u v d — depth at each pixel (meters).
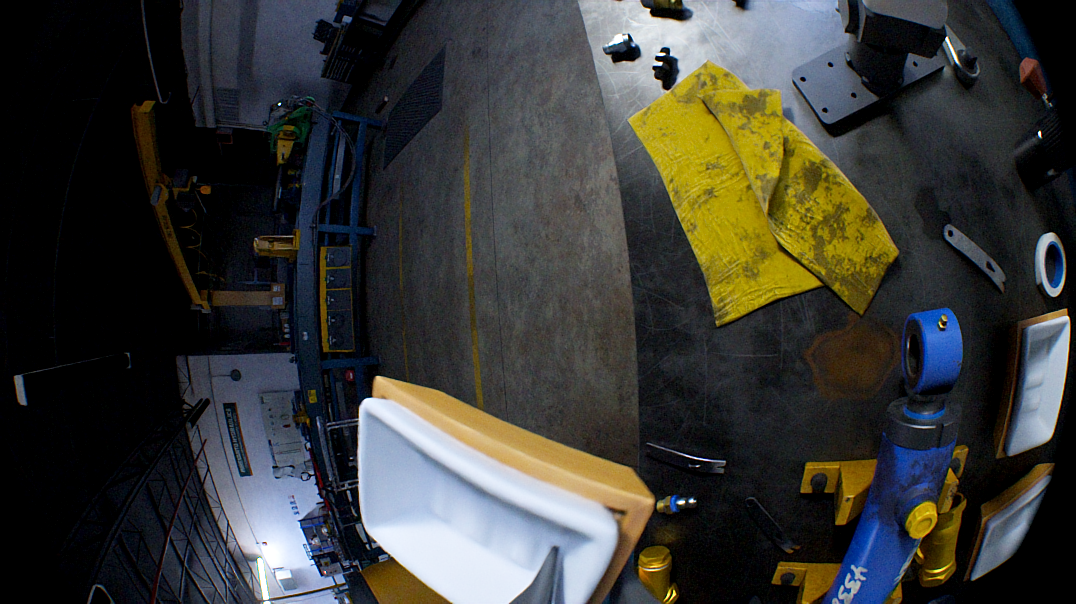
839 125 0.184
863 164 0.172
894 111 0.134
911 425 0.089
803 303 0.224
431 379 2.574
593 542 0.071
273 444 6.226
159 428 2.794
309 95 5.740
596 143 1.442
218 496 4.405
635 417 1.274
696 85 0.290
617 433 1.332
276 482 5.982
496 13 2.078
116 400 1.638
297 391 7.094
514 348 1.831
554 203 1.631
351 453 3.148
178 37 2.144
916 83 0.103
